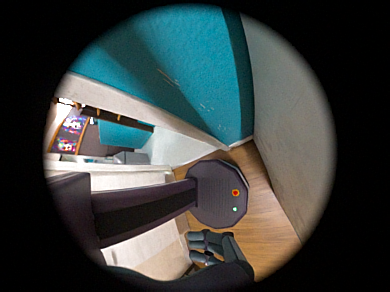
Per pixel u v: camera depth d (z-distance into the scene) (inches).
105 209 8.29
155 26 2.10
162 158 61.80
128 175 30.78
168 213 16.95
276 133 6.79
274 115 5.59
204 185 24.72
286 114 3.92
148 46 2.92
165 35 2.62
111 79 3.73
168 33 2.56
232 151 29.39
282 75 2.47
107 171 25.71
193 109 9.08
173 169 51.39
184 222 37.82
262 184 21.17
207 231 3.48
